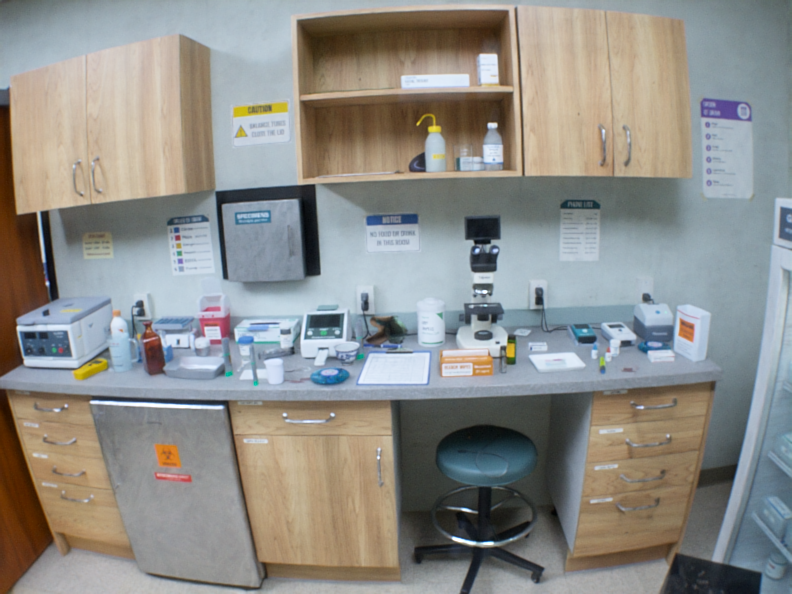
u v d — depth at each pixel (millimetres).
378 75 2052
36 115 1838
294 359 1995
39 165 1886
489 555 2055
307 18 1733
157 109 1822
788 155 2034
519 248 2205
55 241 2291
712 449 2382
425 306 2032
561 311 2239
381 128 2101
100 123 1840
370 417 1776
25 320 1864
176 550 1918
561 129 1781
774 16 1889
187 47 1835
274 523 1899
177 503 1859
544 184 2140
